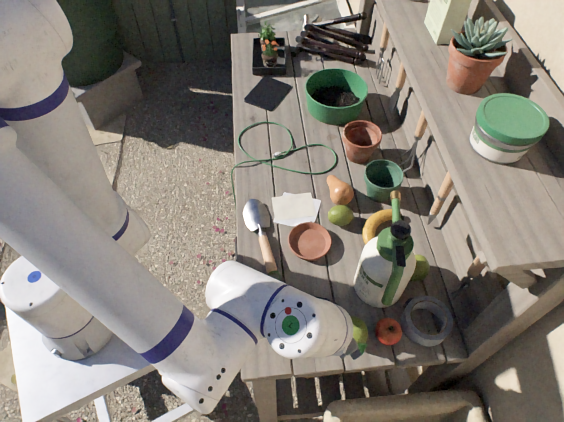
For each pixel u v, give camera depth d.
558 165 0.710
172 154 2.580
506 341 0.913
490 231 0.632
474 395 1.076
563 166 0.702
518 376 0.927
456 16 0.869
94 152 0.815
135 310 0.607
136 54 3.046
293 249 1.140
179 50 3.054
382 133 1.428
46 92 0.634
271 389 1.074
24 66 0.580
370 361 0.980
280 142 1.404
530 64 0.767
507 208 0.657
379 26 1.616
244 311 0.715
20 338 1.146
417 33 0.947
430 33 0.941
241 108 1.506
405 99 1.397
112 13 2.395
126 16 2.816
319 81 1.525
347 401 1.073
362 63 1.661
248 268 0.786
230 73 3.056
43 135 0.680
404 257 0.853
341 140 1.425
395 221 0.885
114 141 2.640
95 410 1.728
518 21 0.841
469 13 0.963
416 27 0.961
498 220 0.644
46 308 0.917
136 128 2.718
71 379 1.083
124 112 2.800
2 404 1.743
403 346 1.000
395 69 1.472
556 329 0.794
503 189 0.680
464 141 0.745
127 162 2.542
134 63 2.630
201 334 0.667
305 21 1.757
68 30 0.611
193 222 2.281
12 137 0.559
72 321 1.003
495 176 0.696
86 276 0.578
